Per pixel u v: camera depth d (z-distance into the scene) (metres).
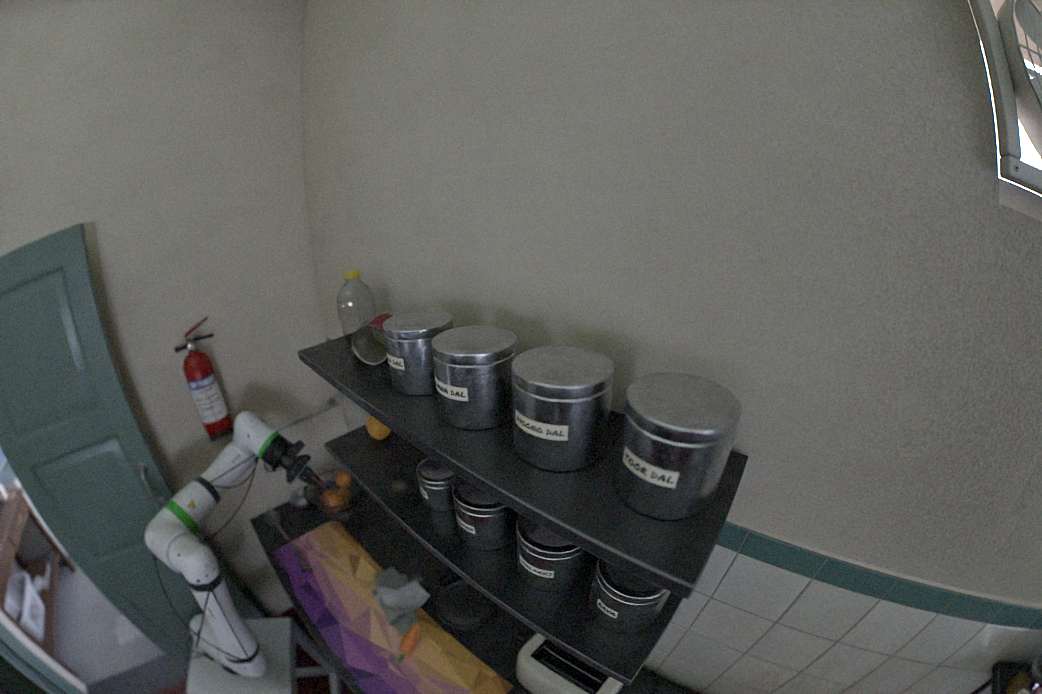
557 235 0.562
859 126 0.230
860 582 0.324
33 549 0.932
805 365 0.364
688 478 0.332
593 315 0.565
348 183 0.956
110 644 0.859
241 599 1.110
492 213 0.637
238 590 1.099
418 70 0.638
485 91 0.554
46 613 0.626
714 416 0.328
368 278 1.019
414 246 0.822
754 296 0.390
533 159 0.543
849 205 0.274
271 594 1.359
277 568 1.050
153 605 0.816
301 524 1.274
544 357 0.484
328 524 1.286
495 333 0.578
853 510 0.337
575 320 0.591
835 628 0.354
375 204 0.886
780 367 0.388
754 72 0.289
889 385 0.285
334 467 1.558
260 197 1.073
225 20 0.709
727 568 0.504
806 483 0.388
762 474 0.436
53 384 0.552
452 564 0.633
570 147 0.494
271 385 1.271
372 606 0.959
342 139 0.918
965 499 0.199
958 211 0.172
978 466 0.186
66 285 0.549
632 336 0.529
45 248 0.468
